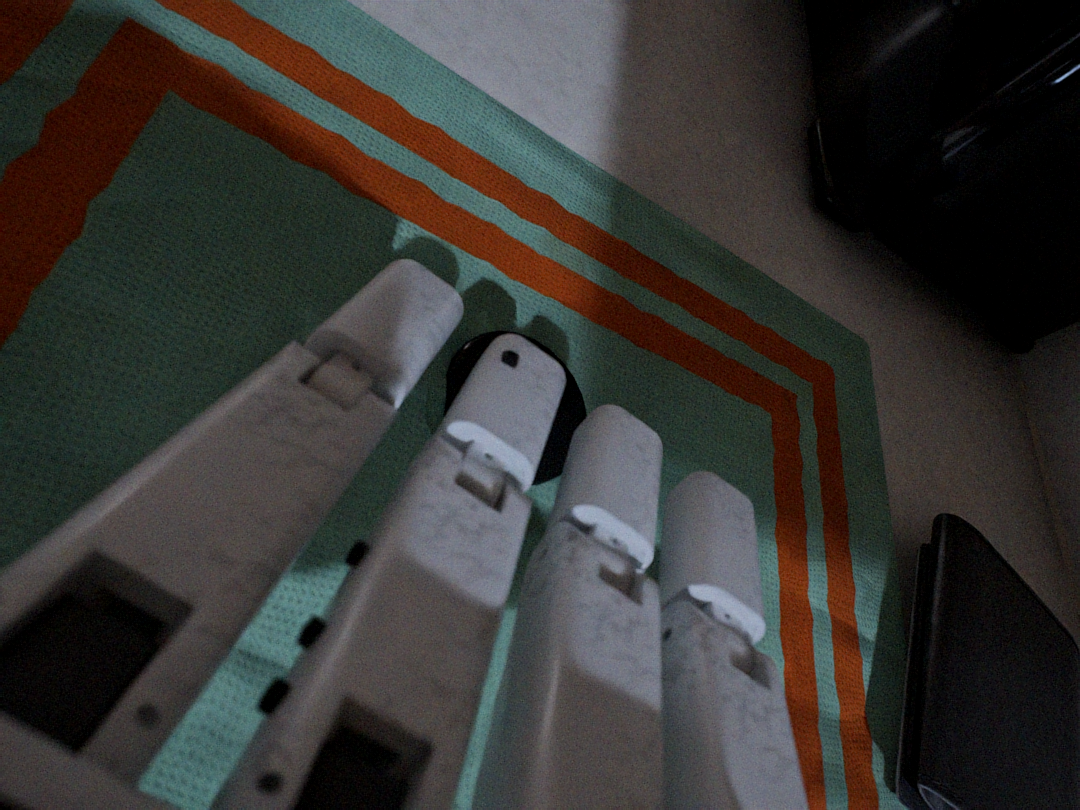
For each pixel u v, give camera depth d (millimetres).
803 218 327
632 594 86
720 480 118
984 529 315
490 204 213
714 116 315
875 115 312
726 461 231
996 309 361
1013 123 276
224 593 51
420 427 171
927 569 268
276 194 173
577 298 220
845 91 333
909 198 310
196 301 152
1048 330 373
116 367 138
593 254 232
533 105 245
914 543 278
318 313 167
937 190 304
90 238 144
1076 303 352
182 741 122
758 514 230
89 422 132
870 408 296
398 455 165
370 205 188
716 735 74
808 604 228
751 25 376
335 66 199
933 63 294
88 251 143
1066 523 357
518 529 79
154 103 164
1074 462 364
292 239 171
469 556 70
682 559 103
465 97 225
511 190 221
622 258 239
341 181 185
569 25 276
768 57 373
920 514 289
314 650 54
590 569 81
